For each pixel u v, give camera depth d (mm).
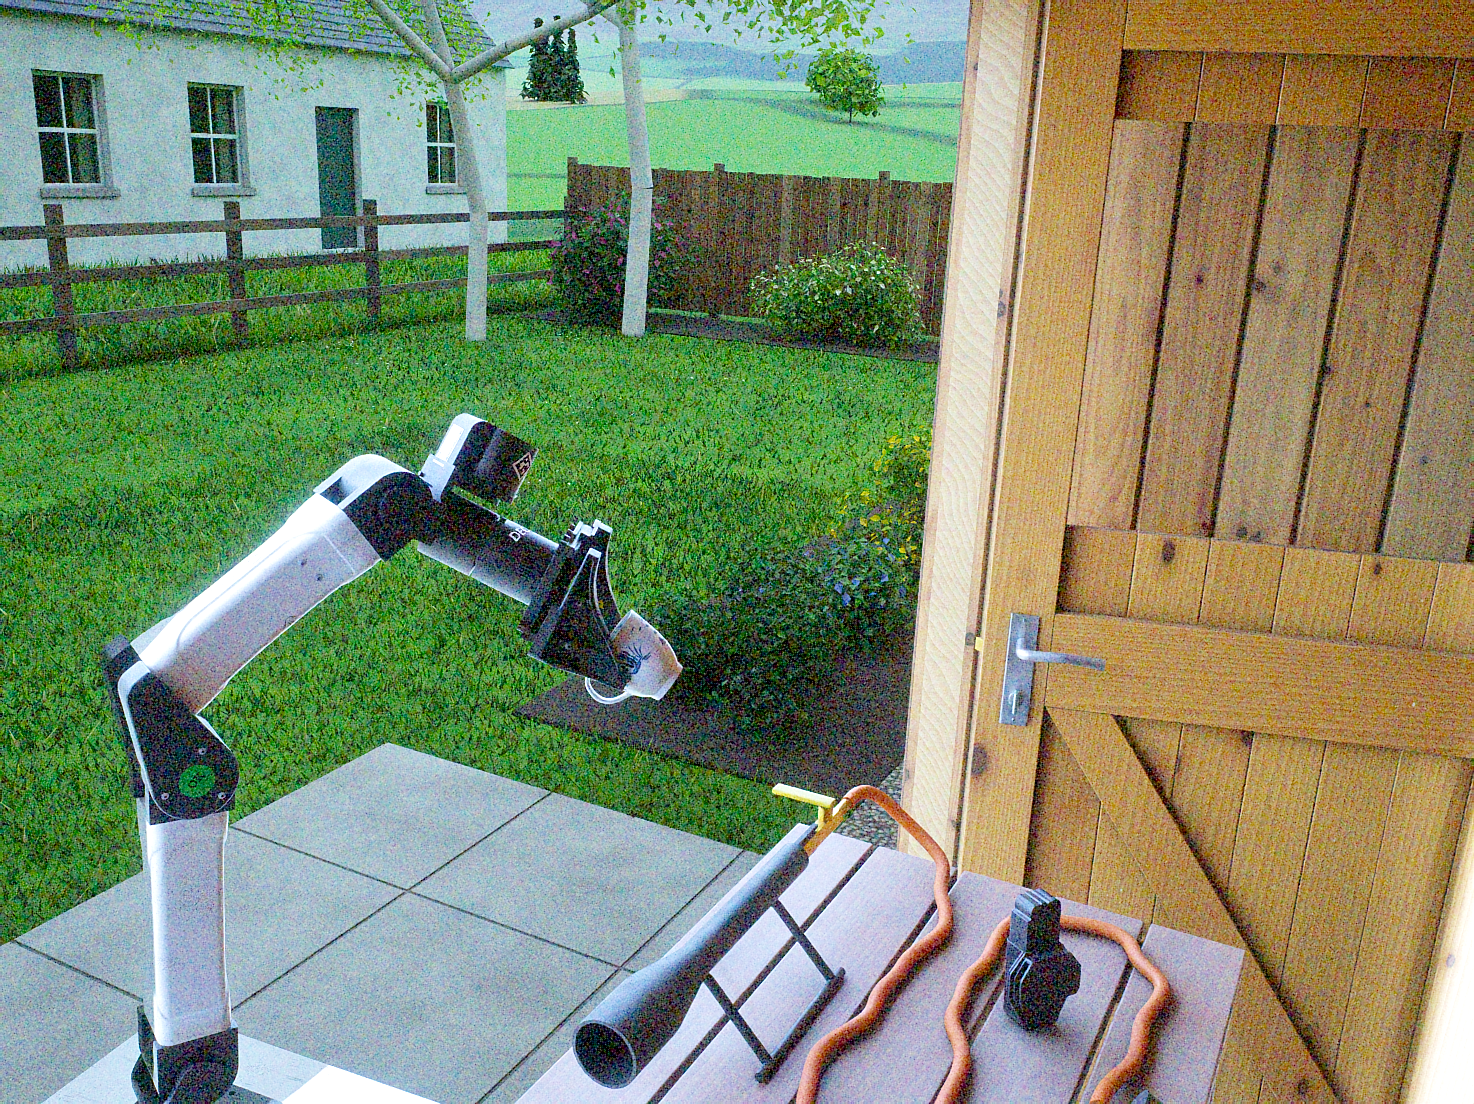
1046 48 1744
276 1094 1199
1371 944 2016
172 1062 1036
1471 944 1958
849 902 1416
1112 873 2077
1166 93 1747
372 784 3629
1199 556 1908
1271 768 1973
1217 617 1927
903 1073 1154
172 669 954
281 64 15052
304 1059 1246
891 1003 1249
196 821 995
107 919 2960
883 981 1257
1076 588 1961
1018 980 1194
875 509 6749
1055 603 1953
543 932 2980
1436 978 1985
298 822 3412
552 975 2827
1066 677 1981
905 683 4519
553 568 1065
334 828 3389
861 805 3663
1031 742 2022
